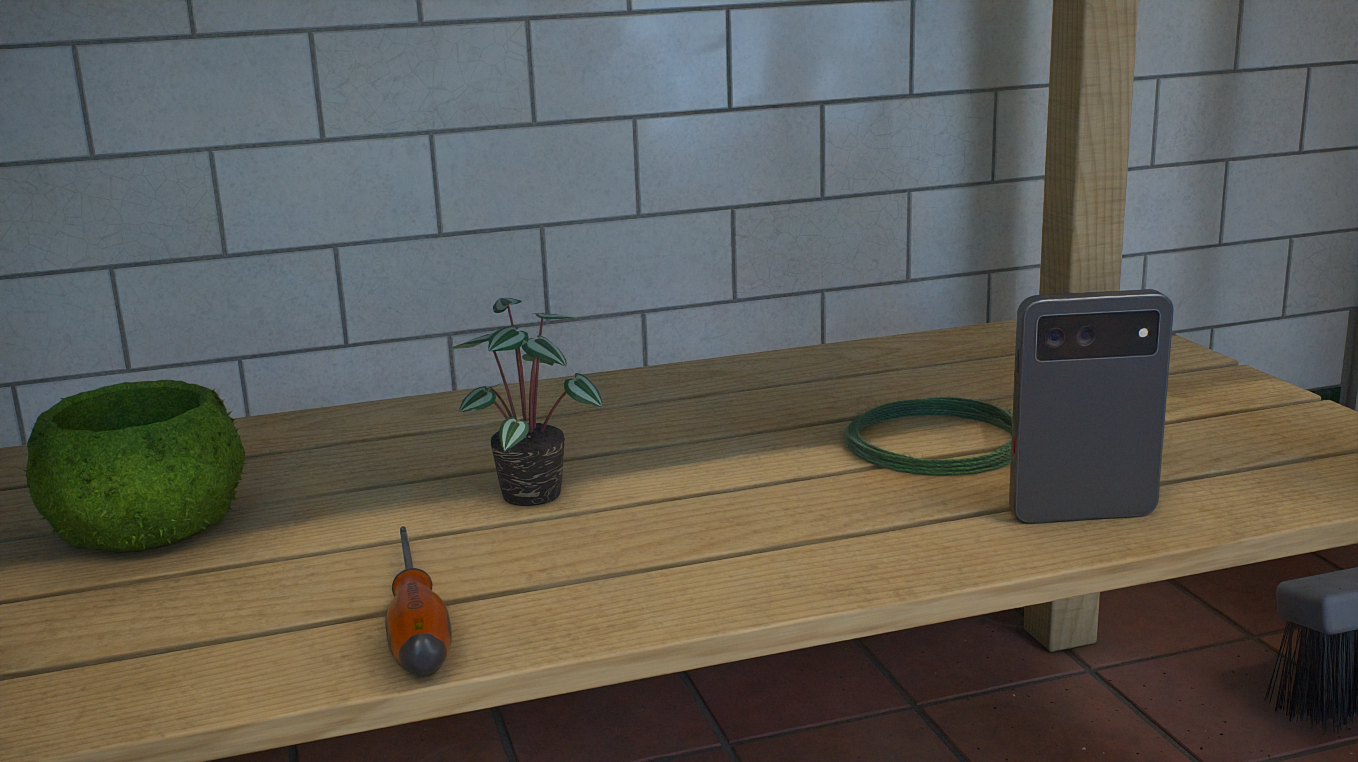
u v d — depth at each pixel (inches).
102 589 26.96
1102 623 48.77
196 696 23.08
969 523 28.50
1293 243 50.57
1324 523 27.96
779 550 27.60
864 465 31.65
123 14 37.01
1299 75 48.54
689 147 42.75
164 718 22.47
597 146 41.87
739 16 41.99
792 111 43.40
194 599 26.42
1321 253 51.08
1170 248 49.04
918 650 47.44
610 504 30.04
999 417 34.29
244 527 29.52
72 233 38.23
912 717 43.52
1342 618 40.50
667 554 27.59
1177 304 49.85
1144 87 46.84
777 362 39.04
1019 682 45.33
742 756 41.83
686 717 43.97
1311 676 41.58
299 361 41.11
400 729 43.85
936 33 44.05
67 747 21.76
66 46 36.87
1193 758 41.12
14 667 24.20
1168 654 46.80
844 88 43.67
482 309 42.29
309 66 38.78
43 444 27.55
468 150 40.77
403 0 39.01
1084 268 42.84
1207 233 49.32
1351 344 52.83
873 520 28.80
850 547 27.62
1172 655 46.73
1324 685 40.78
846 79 43.60
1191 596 50.61
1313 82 48.79
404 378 42.21
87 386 39.54
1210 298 50.20
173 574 27.60
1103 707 43.72
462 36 39.77
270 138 39.03
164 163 38.40
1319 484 29.78
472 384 42.90
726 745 42.57
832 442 33.07
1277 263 50.63
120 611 26.06
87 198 38.08
